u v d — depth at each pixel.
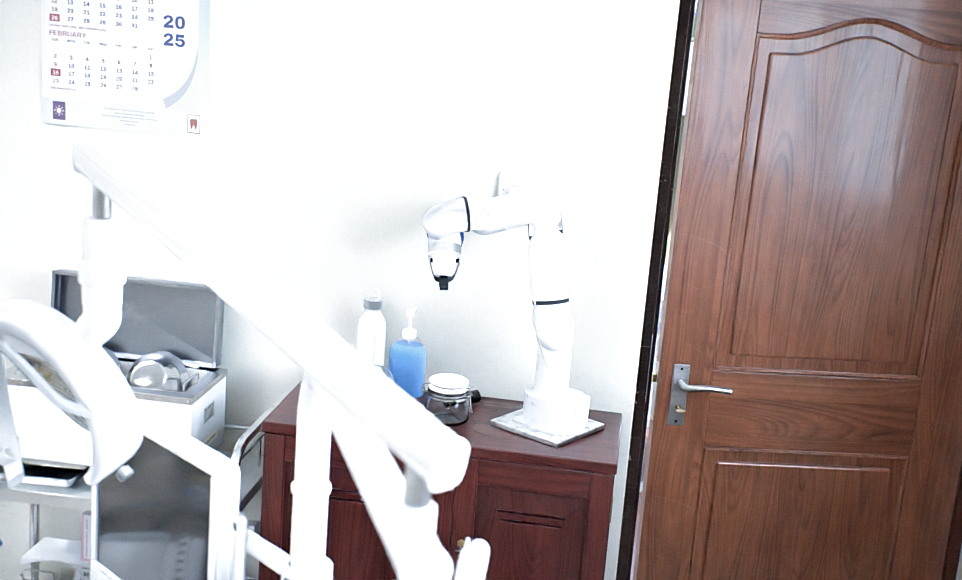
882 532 3.205
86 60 3.035
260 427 2.937
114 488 1.979
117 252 1.581
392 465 1.271
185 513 1.825
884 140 2.935
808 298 3.018
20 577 3.027
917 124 2.933
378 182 3.010
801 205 2.957
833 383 3.075
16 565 3.396
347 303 3.093
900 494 3.168
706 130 2.885
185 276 3.136
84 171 1.562
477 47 2.901
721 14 2.821
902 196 2.974
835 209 2.967
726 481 3.121
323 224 3.054
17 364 1.562
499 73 2.908
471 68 2.914
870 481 3.156
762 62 2.871
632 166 2.915
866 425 3.111
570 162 2.933
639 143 2.901
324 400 1.484
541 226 2.760
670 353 3.016
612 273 2.982
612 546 3.147
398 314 3.082
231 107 3.017
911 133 2.937
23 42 3.050
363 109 2.973
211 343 3.112
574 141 2.920
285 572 1.718
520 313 3.037
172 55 3.004
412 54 2.926
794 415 3.087
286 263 3.091
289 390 3.170
